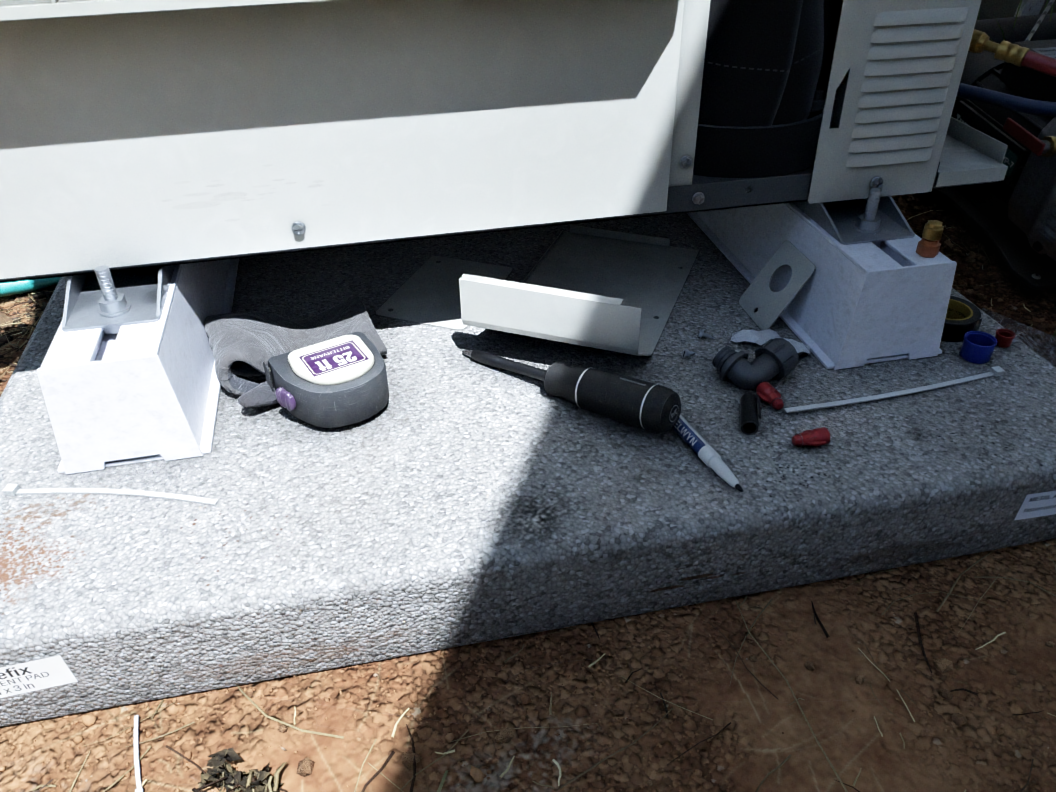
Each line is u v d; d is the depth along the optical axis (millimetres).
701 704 562
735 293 853
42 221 625
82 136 597
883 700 562
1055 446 650
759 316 802
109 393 607
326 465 644
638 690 573
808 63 779
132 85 585
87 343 614
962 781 516
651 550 585
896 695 565
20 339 964
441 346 779
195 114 605
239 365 727
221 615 539
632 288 861
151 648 540
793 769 523
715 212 954
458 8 600
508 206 694
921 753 531
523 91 643
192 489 624
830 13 887
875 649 596
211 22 573
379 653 586
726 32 742
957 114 1019
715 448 654
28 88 573
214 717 561
